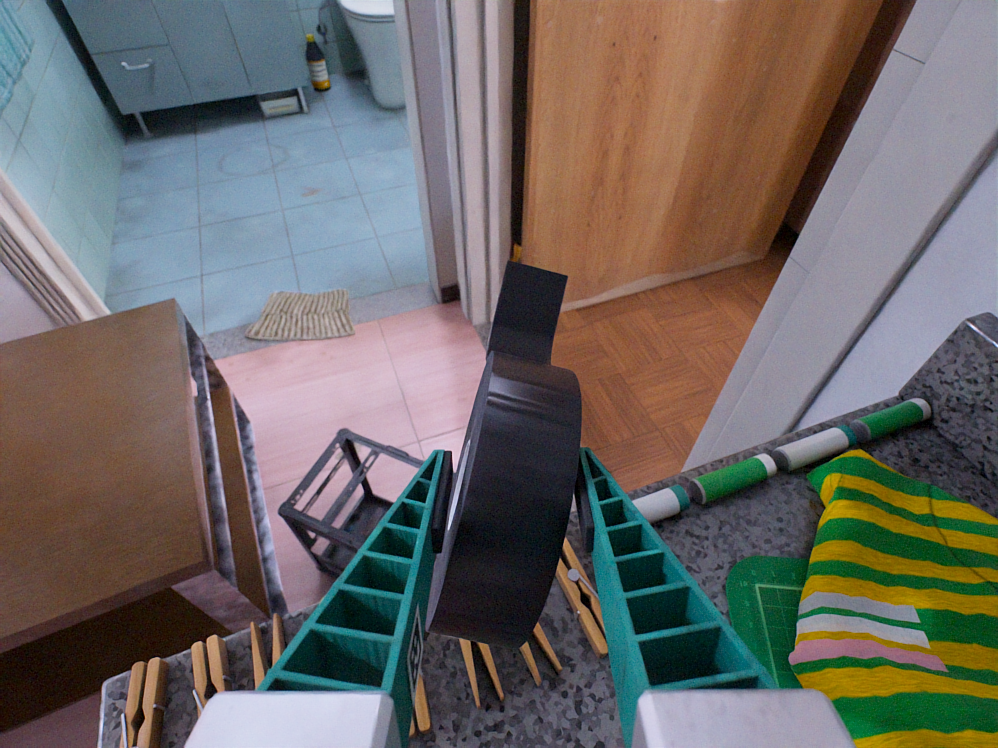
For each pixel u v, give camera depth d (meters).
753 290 1.776
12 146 1.471
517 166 1.477
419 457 1.379
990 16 0.266
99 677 0.918
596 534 0.119
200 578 0.788
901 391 0.355
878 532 0.283
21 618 0.711
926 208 0.318
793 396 0.462
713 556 0.291
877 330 0.380
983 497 0.312
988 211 0.297
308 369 1.568
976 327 0.302
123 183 2.206
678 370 1.559
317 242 1.950
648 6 1.106
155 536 0.781
